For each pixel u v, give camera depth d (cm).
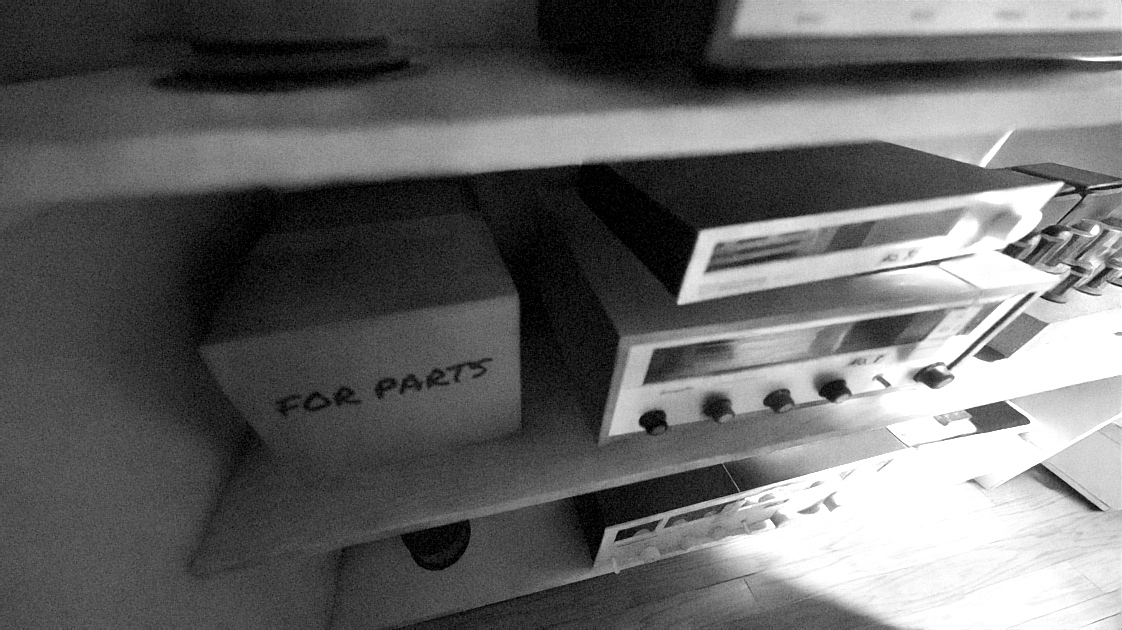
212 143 13.2
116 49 31.7
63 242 25.3
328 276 31.4
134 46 33.7
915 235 33.9
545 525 65.7
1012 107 19.4
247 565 32.9
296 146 13.8
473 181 60.2
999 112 19.4
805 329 35.5
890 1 18.0
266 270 32.1
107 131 13.4
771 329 32.2
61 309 24.6
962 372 48.6
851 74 25.0
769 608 69.0
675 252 29.7
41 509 22.1
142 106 17.2
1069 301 48.8
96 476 25.4
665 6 19.7
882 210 29.1
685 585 71.8
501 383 35.2
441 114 15.4
